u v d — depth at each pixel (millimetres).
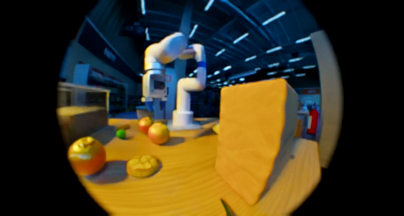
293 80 7822
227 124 146
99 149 94
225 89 154
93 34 1151
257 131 93
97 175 74
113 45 2400
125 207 51
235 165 117
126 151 180
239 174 105
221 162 150
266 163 72
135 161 139
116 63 2914
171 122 513
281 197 65
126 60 4024
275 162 74
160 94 272
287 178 96
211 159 203
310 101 5872
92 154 75
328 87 482
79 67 968
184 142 296
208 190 109
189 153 229
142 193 83
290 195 60
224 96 156
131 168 118
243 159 105
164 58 235
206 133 399
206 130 443
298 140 232
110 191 62
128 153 175
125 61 3852
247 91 111
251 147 97
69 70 754
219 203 83
